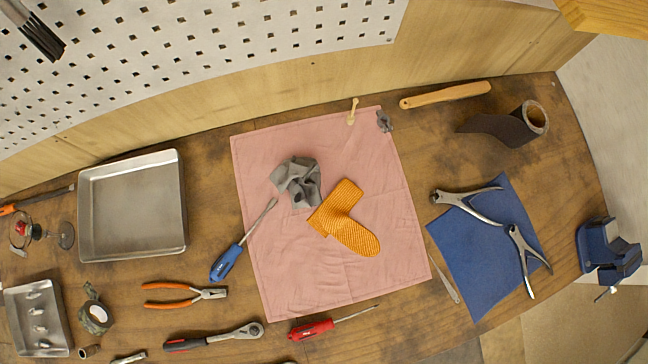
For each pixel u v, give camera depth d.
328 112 0.689
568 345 1.300
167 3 0.285
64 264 0.572
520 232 0.620
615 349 1.251
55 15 0.220
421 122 0.688
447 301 0.580
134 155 0.653
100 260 0.536
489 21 0.479
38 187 0.623
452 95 0.671
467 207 0.617
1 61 0.222
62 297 0.548
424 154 0.667
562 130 0.700
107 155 0.633
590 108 0.663
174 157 0.640
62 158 0.559
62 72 0.307
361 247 0.605
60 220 0.602
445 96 0.669
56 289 0.530
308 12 0.373
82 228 0.566
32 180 0.595
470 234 0.619
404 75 0.650
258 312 0.570
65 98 0.360
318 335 0.560
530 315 1.373
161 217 0.612
